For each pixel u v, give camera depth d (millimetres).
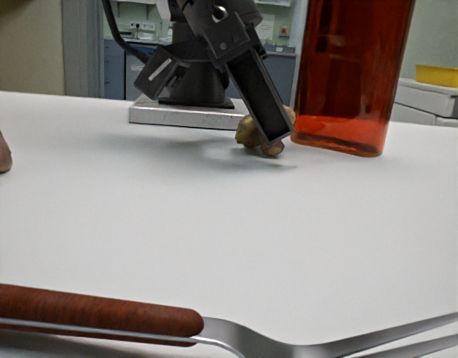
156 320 114
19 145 325
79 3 1635
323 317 147
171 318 114
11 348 119
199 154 348
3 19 1647
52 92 1751
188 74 474
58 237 186
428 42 1781
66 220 204
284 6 5094
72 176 266
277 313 147
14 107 476
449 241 221
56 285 151
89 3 1685
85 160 302
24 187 241
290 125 321
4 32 1663
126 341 116
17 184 244
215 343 112
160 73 346
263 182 290
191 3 330
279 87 4880
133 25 5100
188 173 295
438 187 317
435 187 316
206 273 168
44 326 116
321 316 147
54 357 118
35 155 303
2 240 179
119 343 125
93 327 115
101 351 121
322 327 141
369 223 235
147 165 304
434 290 171
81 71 1719
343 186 298
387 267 187
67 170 277
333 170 337
